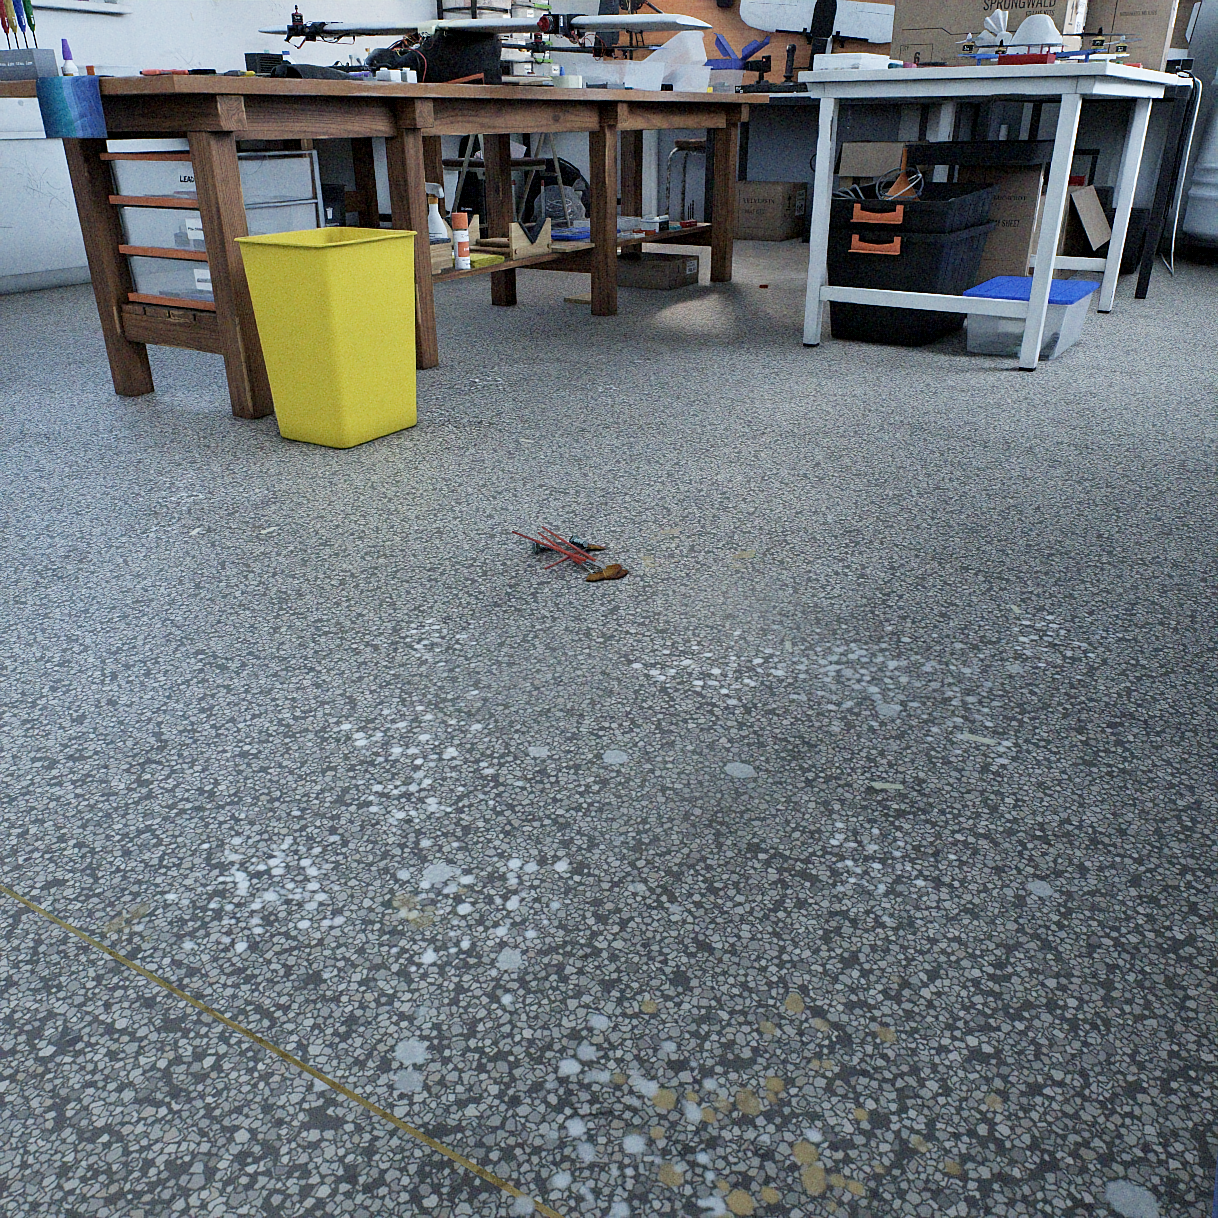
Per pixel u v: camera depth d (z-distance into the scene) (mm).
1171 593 1532
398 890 953
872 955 876
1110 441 2245
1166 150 3752
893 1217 667
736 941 892
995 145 3191
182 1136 724
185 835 1029
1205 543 1709
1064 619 1456
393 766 1136
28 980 857
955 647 1381
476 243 3612
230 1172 699
